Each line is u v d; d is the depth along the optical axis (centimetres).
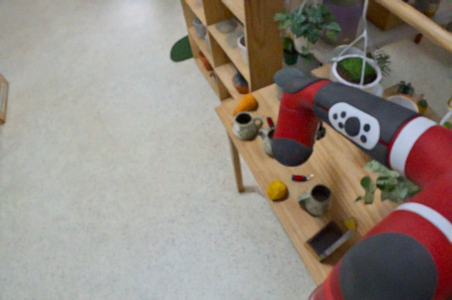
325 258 98.5
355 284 30.3
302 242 102.7
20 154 240.6
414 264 24.4
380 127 41.8
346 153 120.5
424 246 24.7
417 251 24.7
